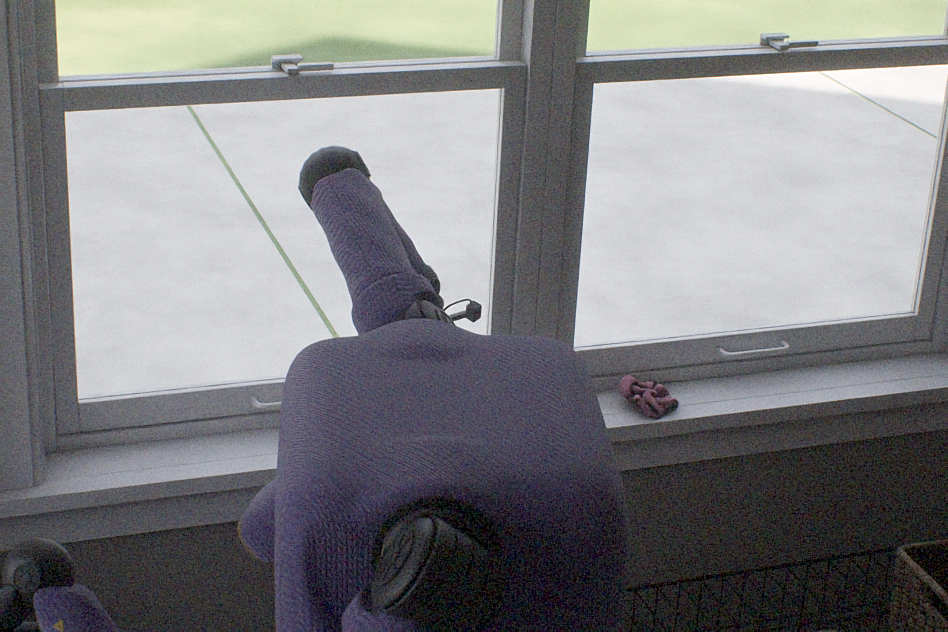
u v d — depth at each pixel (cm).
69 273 256.4
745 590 310.9
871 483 310.7
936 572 287.8
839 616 288.0
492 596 162.0
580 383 192.1
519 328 284.4
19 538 258.7
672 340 296.2
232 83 253.2
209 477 261.5
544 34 265.4
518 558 171.4
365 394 186.1
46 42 245.6
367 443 176.2
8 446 252.4
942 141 299.2
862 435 303.9
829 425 300.6
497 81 266.7
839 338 307.4
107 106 248.5
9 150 235.6
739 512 303.5
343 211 222.0
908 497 314.9
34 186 248.8
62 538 261.0
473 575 161.6
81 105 247.2
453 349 196.0
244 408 274.5
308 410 184.1
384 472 171.0
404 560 161.2
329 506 168.9
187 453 267.5
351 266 216.7
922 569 277.4
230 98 253.9
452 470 170.5
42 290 255.3
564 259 282.9
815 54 283.2
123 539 266.0
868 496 311.7
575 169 277.1
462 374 191.1
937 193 302.1
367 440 176.8
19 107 234.0
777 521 307.1
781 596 314.3
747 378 301.1
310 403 185.4
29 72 242.3
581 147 275.9
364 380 189.2
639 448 289.3
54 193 250.9
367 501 168.7
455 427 179.8
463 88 265.3
